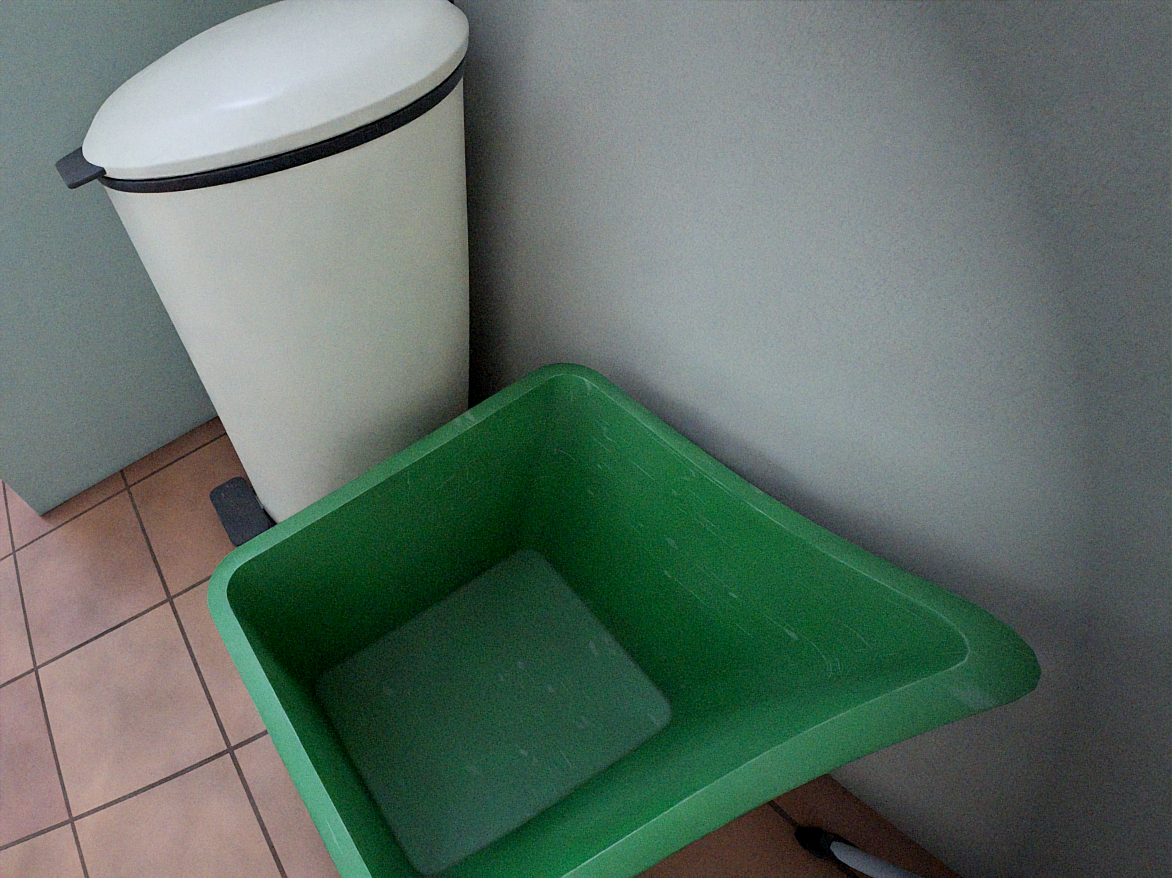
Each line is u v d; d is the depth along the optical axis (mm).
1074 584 224
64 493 813
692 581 346
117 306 632
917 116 194
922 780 318
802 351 252
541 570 537
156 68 317
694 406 328
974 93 185
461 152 313
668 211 278
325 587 443
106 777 574
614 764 414
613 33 258
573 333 414
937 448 230
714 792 218
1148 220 175
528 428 407
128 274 607
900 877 311
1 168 472
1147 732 235
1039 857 295
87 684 646
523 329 479
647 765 328
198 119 262
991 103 183
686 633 374
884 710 216
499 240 439
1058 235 185
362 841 285
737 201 246
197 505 739
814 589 266
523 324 475
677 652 393
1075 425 202
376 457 471
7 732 643
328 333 361
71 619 705
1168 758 236
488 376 588
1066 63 173
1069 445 205
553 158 332
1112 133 172
